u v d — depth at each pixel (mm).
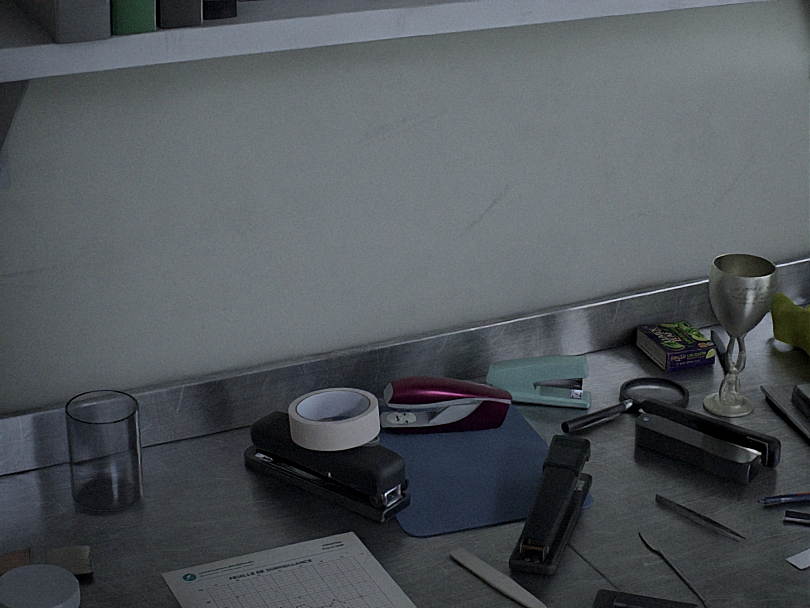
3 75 1382
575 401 2013
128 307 1822
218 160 1827
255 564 1647
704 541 1740
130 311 1825
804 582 1671
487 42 1964
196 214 1832
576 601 1622
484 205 2034
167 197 1807
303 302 1940
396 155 1946
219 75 1796
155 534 1689
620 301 2164
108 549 1654
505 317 2086
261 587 1610
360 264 1966
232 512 1742
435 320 2048
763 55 2195
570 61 2035
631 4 1707
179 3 1455
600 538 1736
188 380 1873
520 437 1933
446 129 1971
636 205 2159
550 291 2128
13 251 1729
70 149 1730
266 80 1828
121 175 1770
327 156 1898
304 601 1593
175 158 1798
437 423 1920
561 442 1800
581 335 2147
